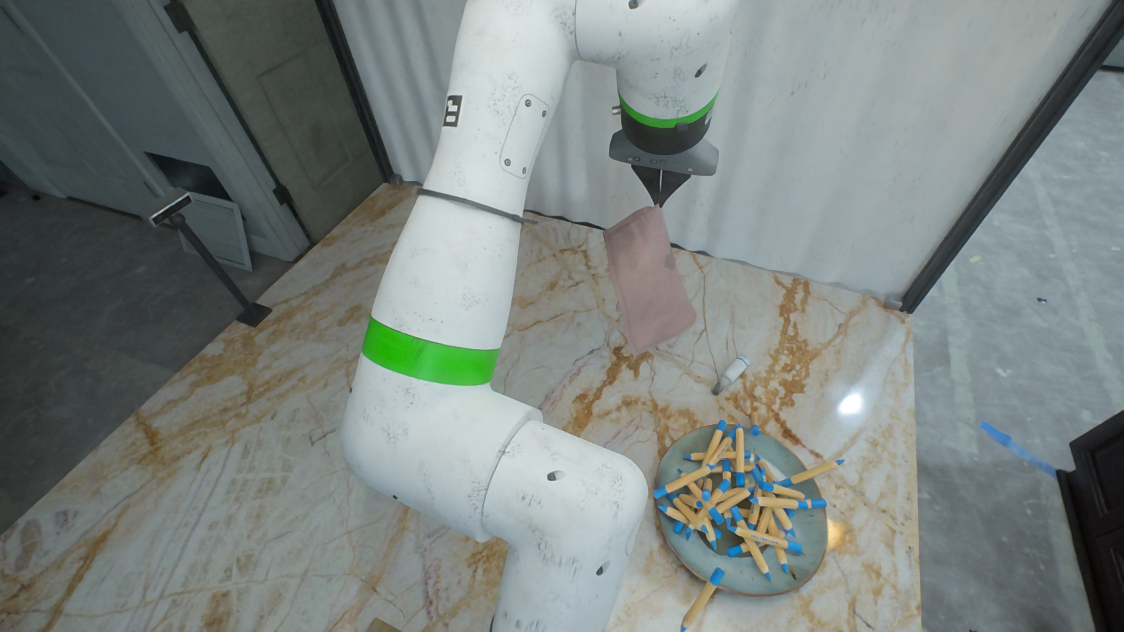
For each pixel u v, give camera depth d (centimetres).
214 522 92.7
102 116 213.9
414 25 120.7
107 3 164.5
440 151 43.7
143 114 202.8
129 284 240.3
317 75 225.2
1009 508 162.3
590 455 41.7
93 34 178.1
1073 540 155.4
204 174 237.7
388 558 87.8
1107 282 224.6
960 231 101.3
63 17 177.1
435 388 42.6
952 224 105.1
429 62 126.9
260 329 122.6
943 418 183.5
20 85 220.9
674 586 83.8
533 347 116.8
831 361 112.1
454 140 42.6
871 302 123.0
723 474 92.1
